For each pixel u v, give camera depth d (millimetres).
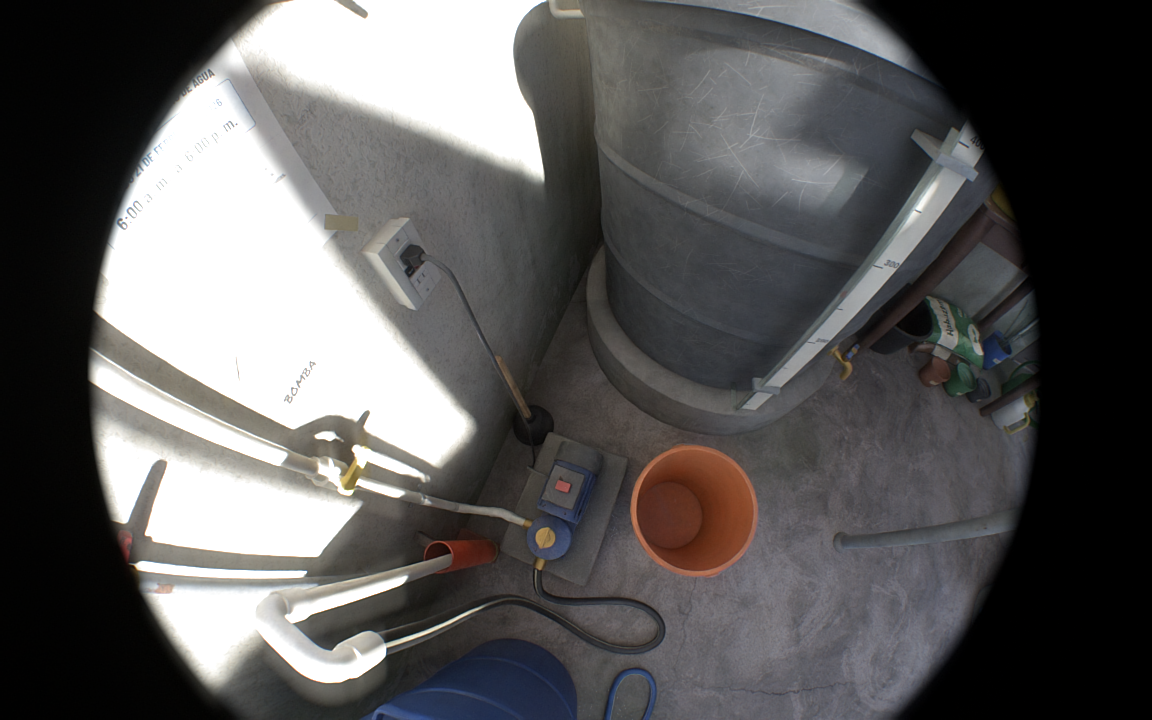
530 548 733
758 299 520
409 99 331
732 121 305
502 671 533
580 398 1115
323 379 365
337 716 447
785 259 424
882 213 294
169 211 144
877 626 636
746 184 362
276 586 292
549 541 691
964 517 712
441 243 506
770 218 382
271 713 280
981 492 730
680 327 715
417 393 566
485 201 579
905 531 541
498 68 451
